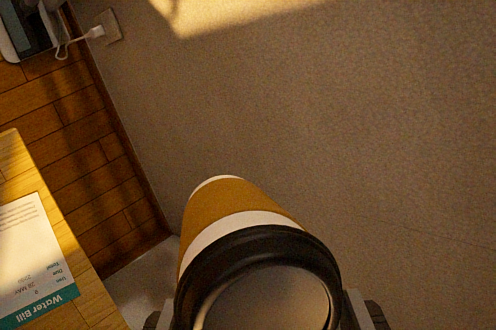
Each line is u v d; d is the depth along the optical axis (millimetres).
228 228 154
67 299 507
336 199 601
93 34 922
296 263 140
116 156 1240
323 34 471
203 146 849
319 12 459
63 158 1147
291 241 145
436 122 412
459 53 358
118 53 957
